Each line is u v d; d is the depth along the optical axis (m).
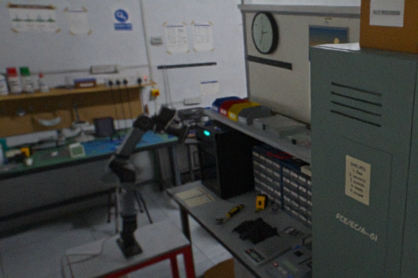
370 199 1.193
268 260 1.724
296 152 1.749
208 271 2.613
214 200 2.269
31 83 3.161
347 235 1.317
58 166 2.957
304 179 1.946
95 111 3.635
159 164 4.101
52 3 3.235
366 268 1.279
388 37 1.161
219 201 2.259
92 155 3.115
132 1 3.637
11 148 3.174
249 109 2.220
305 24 2.026
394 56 1.040
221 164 2.197
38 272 2.879
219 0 4.211
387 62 1.032
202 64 4.250
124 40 3.670
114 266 1.682
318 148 1.338
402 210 1.106
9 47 3.115
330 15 1.868
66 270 2.911
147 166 4.110
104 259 1.726
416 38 1.095
